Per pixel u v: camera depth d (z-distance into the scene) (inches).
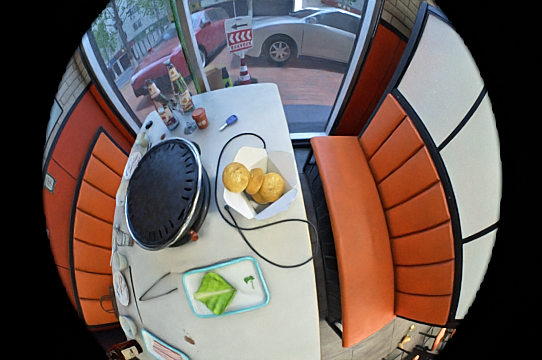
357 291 19.86
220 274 12.49
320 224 38.77
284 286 12.29
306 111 65.88
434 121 11.41
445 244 8.31
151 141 20.53
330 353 22.56
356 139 36.16
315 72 88.34
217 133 20.51
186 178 12.66
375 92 31.42
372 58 21.69
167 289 10.93
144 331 6.31
